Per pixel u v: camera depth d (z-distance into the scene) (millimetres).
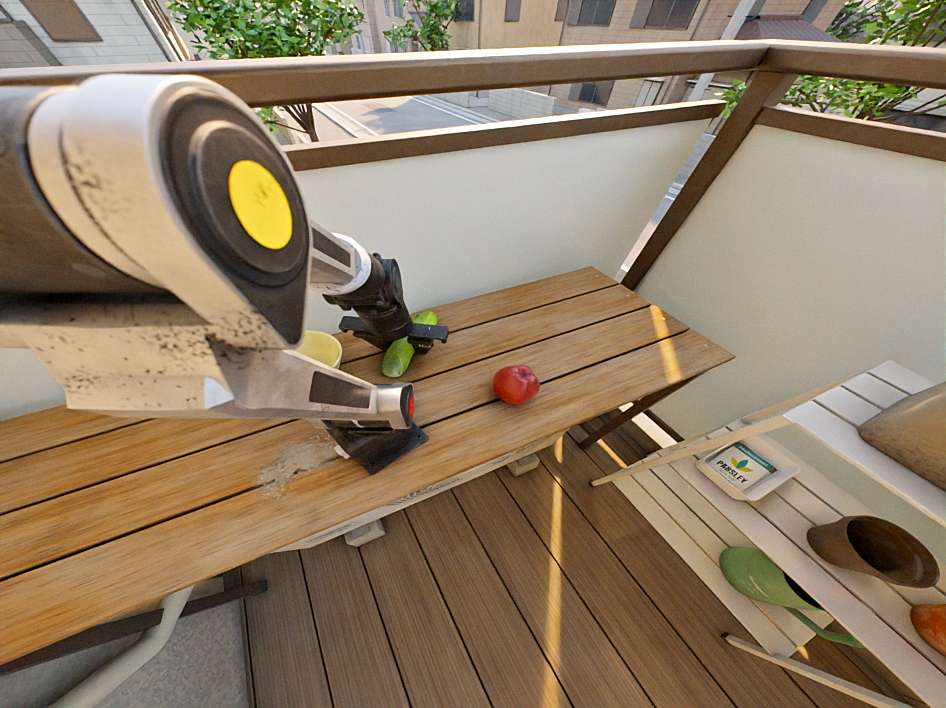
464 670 751
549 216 591
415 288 613
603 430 948
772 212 549
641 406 753
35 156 58
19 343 99
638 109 479
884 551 519
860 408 425
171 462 412
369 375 510
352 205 428
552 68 358
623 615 819
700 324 757
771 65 452
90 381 99
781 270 576
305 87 291
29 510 373
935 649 466
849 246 490
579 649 776
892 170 424
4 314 92
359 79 301
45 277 76
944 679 447
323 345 499
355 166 389
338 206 422
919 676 449
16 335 95
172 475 401
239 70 267
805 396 594
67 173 59
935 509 339
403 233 498
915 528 582
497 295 651
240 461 413
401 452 417
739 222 597
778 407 645
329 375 182
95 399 100
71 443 431
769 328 635
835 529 512
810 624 652
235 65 267
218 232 71
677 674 746
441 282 628
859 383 453
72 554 350
